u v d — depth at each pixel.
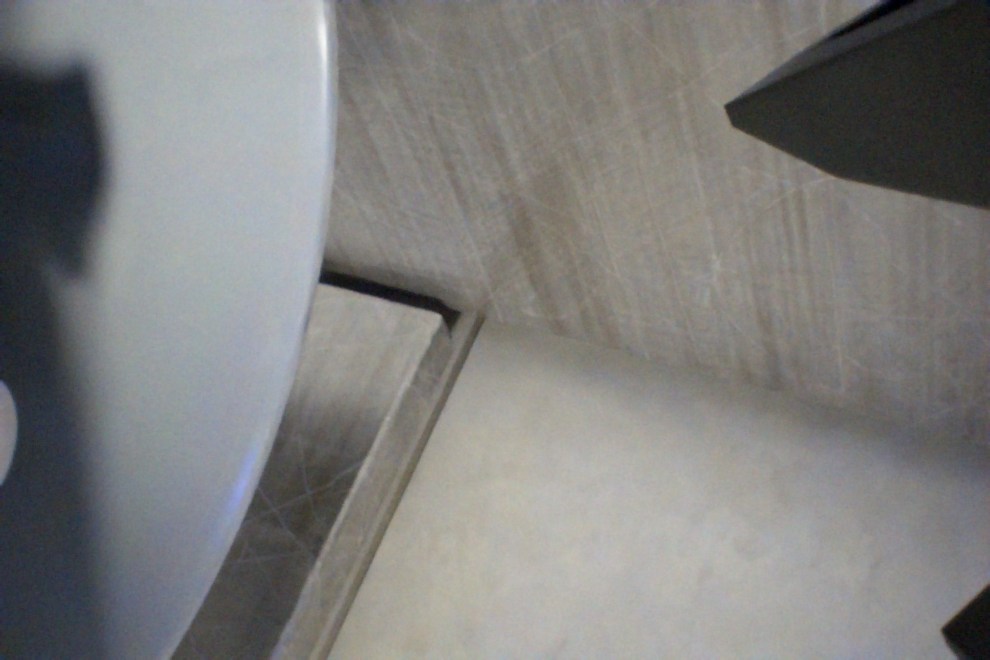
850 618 0.443
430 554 0.479
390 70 0.398
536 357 0.505
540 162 0.407
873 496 0.459
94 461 0.312
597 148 0.391
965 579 0.441
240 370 0.312
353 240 0.486
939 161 0.077
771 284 0.413
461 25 0.370
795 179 0.370
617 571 0.464
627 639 0.453
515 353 0.507
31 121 0.319
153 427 0.313
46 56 0.313
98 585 0.301
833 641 0.440
